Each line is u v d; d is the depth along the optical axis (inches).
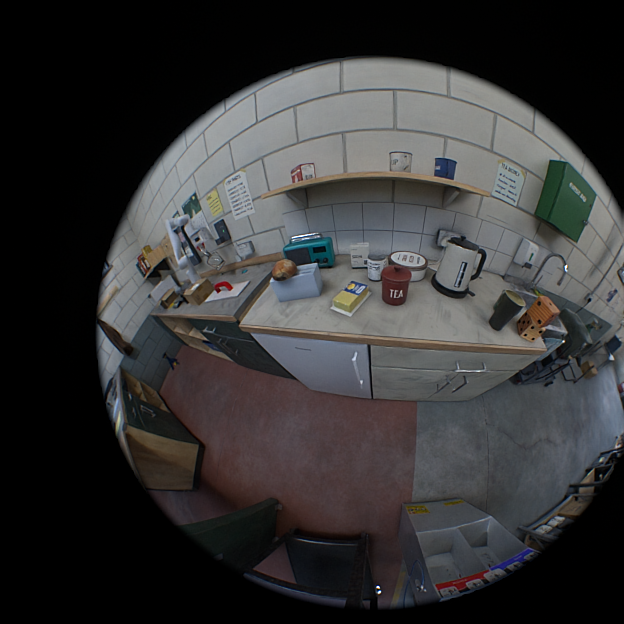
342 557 10.89
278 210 23.49
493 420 38.58
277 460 32.26
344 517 23.00
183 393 38.75
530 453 27.15
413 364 22.39
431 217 23.47
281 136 10.15
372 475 31.90
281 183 18.61
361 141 13.13
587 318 27.80
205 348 49.55
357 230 27.67
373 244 30.02
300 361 27.33
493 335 18.02
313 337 19.31
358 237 28.95
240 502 19.02
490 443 33.88
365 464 34.00
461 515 15.46
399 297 20.20
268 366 40.09
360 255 25.69
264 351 31.33
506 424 36.66
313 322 19.68
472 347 17.31
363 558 9.33
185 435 22.69
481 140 8.62
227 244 28.59
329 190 21.00
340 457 35.11
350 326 19.16
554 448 23.97
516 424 35.70
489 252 26.10
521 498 17.23
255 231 26.87
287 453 34.24
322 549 12.09
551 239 17.18
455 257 18.57
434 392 33.84
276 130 8.71
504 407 40.67
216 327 25.46
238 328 24.10
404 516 21.10
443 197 19.77
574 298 25.14
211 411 37.66
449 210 21.62
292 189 16.68
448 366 22.05
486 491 23.74
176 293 33.41
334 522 21.60
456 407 43.33
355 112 8.20
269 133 8.79
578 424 24.35
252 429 37.19
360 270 27.70
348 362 24.62
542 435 29.64
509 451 30.35
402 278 18.04
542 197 11.12
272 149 11.99
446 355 19.43
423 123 9.07
